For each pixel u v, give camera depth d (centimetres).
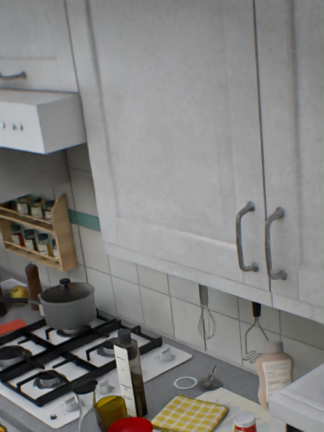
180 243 169.1
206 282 167.6
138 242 181.6
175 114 154.8
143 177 170.8
